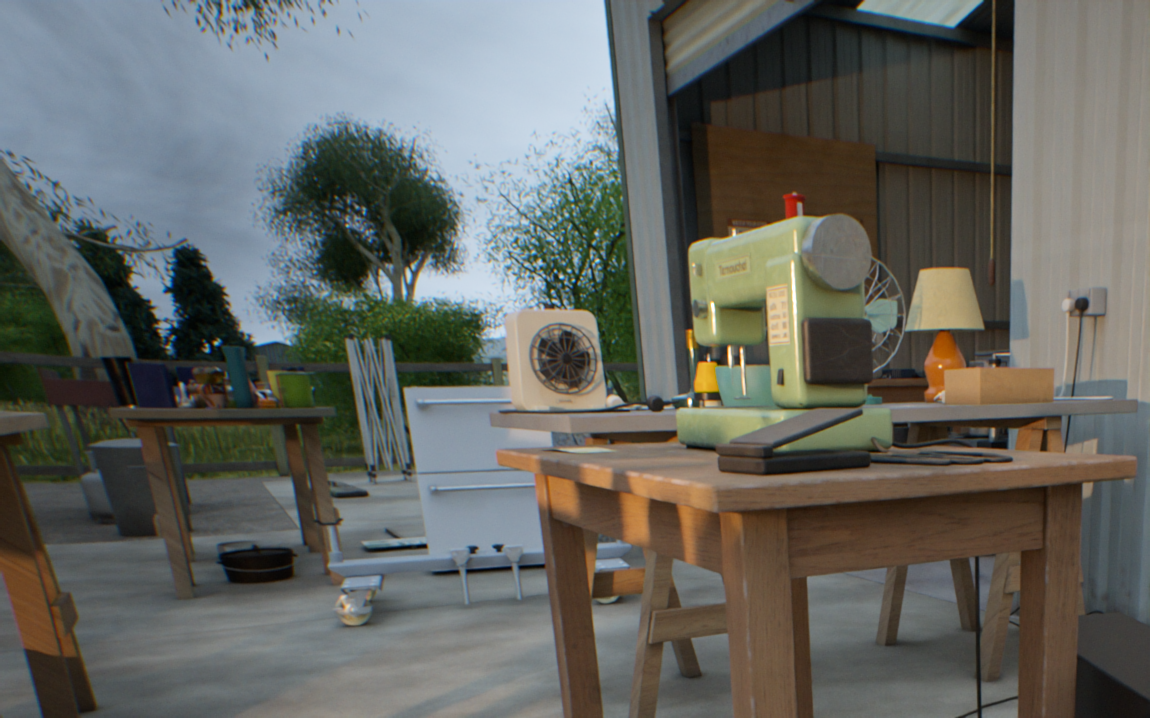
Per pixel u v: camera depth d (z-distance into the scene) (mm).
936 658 3311
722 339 1595
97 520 7460
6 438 2572
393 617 4074
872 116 7150
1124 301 3223
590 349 2698
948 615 3937
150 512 6582
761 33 4946
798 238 1328
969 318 3215
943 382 3305
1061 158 3344
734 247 1464
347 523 7119
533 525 5037
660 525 1294
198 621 4066
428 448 4782
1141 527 3284
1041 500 1284
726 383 1772
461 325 16045
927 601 4205
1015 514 1268
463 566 4160
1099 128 3191
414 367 11886
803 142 6860
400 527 6854
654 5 5666
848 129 7083
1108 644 1485
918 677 3096
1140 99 3040
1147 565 3313
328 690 3078
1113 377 3302
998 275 7972
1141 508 3270
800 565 1131
